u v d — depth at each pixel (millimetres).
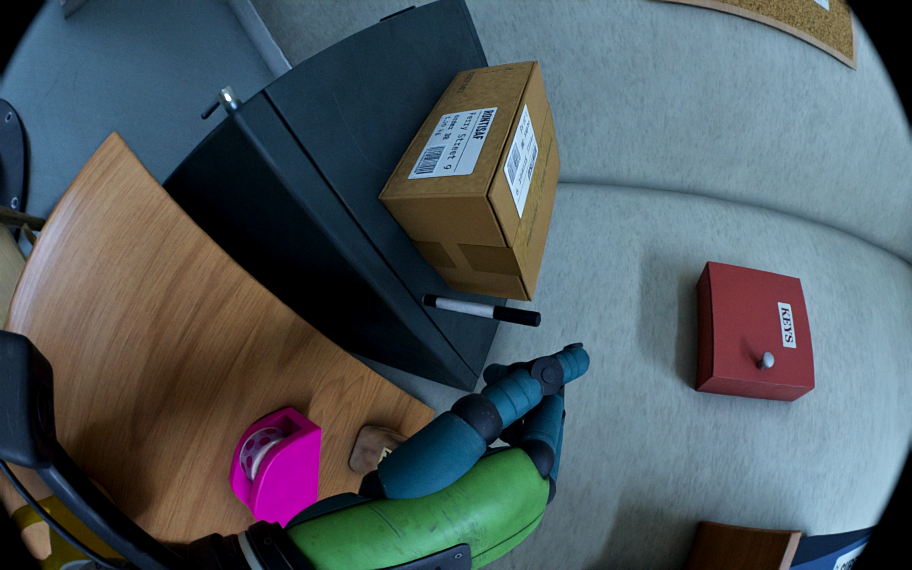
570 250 669
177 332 170
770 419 291
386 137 261
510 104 260
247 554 56
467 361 489
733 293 384
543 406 126
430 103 309
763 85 285
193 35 476
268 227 260
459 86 319
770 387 283
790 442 241
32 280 57
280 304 256
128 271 132
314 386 299
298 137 184
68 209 80
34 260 58
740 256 479
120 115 385
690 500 300
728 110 393
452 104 300
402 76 261
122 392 125
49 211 255
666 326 487
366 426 370
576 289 608
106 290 116
